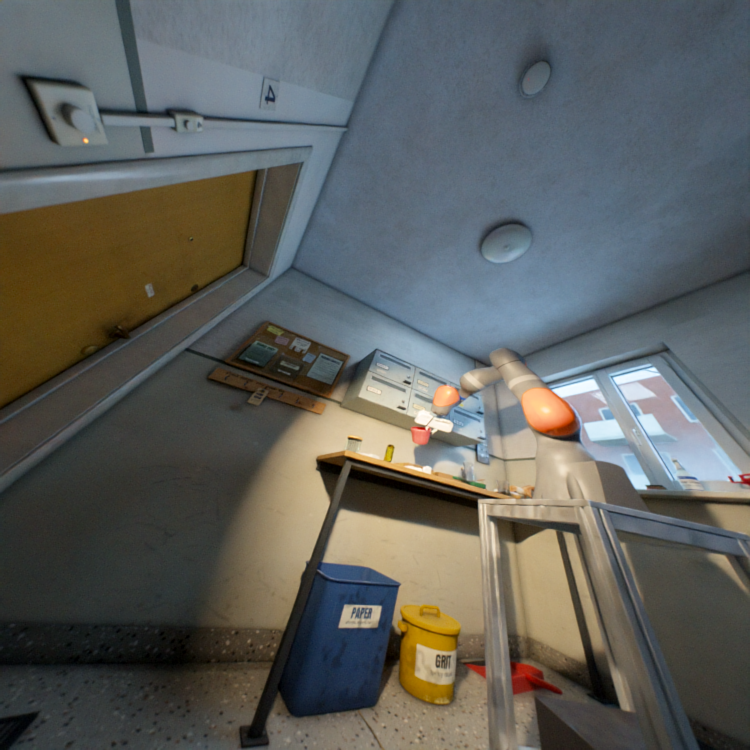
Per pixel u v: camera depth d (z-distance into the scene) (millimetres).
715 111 971
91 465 862
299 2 563
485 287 1848
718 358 1315
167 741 507
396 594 877
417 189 1379
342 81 925
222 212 1068
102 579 743
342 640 737
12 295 587
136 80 400
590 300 1786
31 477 784
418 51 973
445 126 1142
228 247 1296
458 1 865
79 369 887
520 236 1438
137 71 394
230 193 1034
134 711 554
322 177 1363
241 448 1114
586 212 1332
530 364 2327
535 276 1701
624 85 956
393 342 2108
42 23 291
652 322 1684
